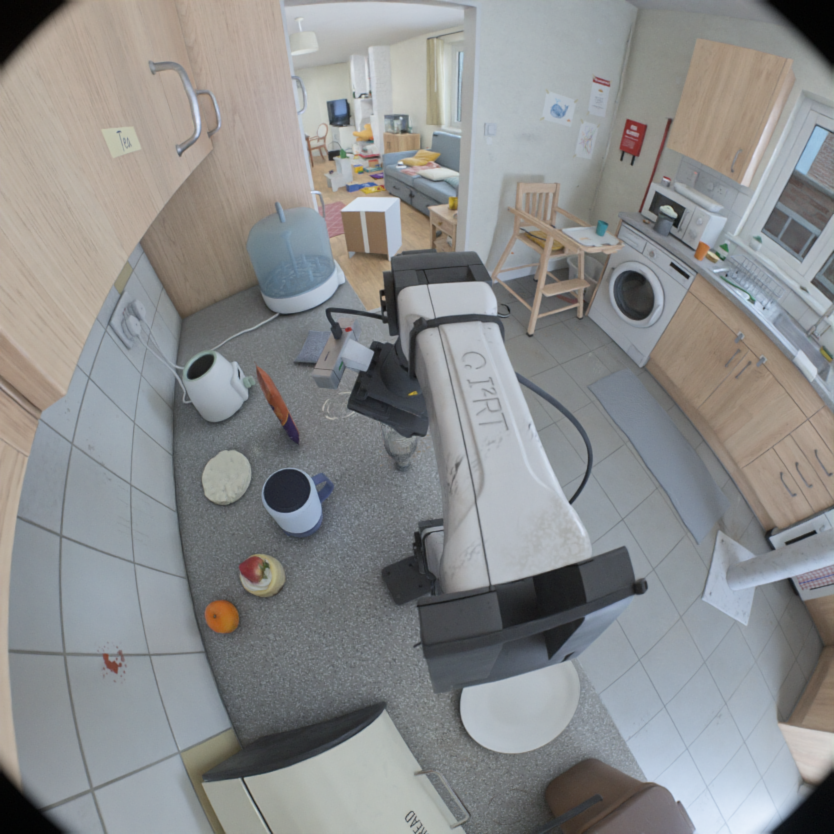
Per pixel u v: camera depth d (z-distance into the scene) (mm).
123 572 318
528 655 138
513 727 342
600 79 1172
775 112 514
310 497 474
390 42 2737
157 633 320
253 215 804
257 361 784
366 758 259
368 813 194
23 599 138
